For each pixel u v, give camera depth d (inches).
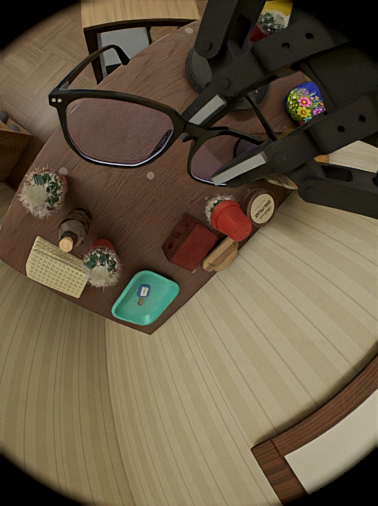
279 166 2.76
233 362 10.68
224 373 10.59
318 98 7.25
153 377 14.13
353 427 3.59
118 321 15.20
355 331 6.62
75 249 11.16
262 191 12.50
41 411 9.08
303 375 7.38
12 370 9.88
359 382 4.64
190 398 10.86
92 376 16.56
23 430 6.38
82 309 24.02
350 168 2.45
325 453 3.57
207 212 12.68
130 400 14.02
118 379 16.80
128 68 6.96
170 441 9.24
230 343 11.67
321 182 2.43
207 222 13.42
